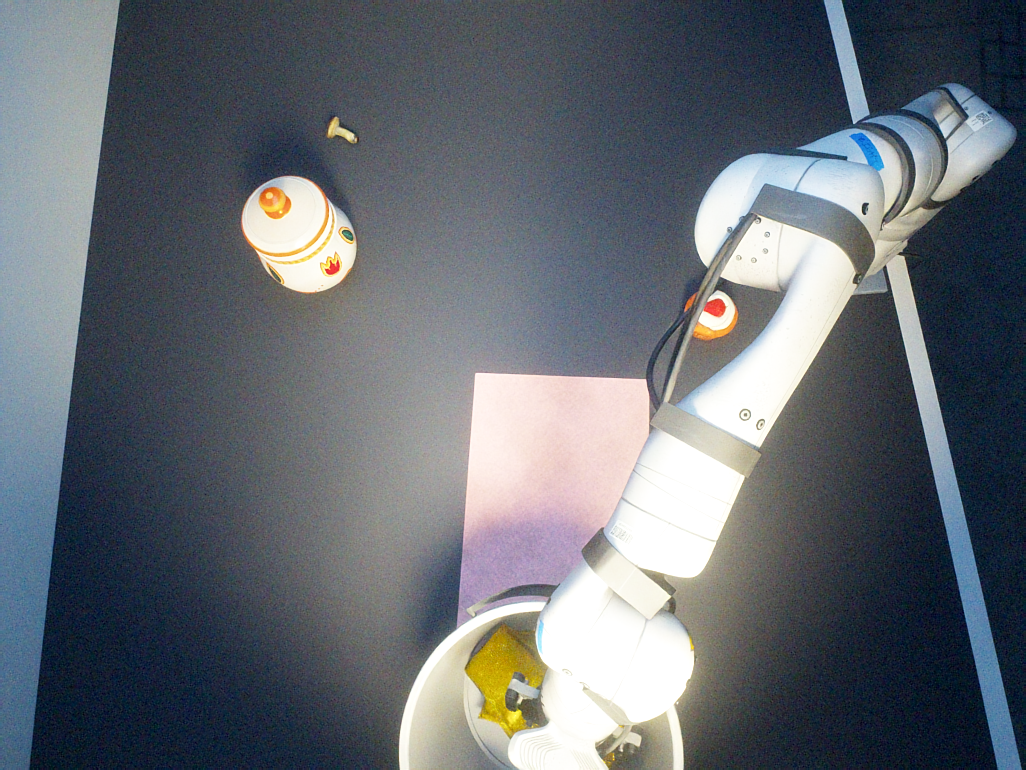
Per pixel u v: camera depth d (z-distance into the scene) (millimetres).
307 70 1140
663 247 1008
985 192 1924
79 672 905
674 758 611
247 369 1004
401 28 1149
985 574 1658
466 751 793
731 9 1113
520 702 634
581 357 972
